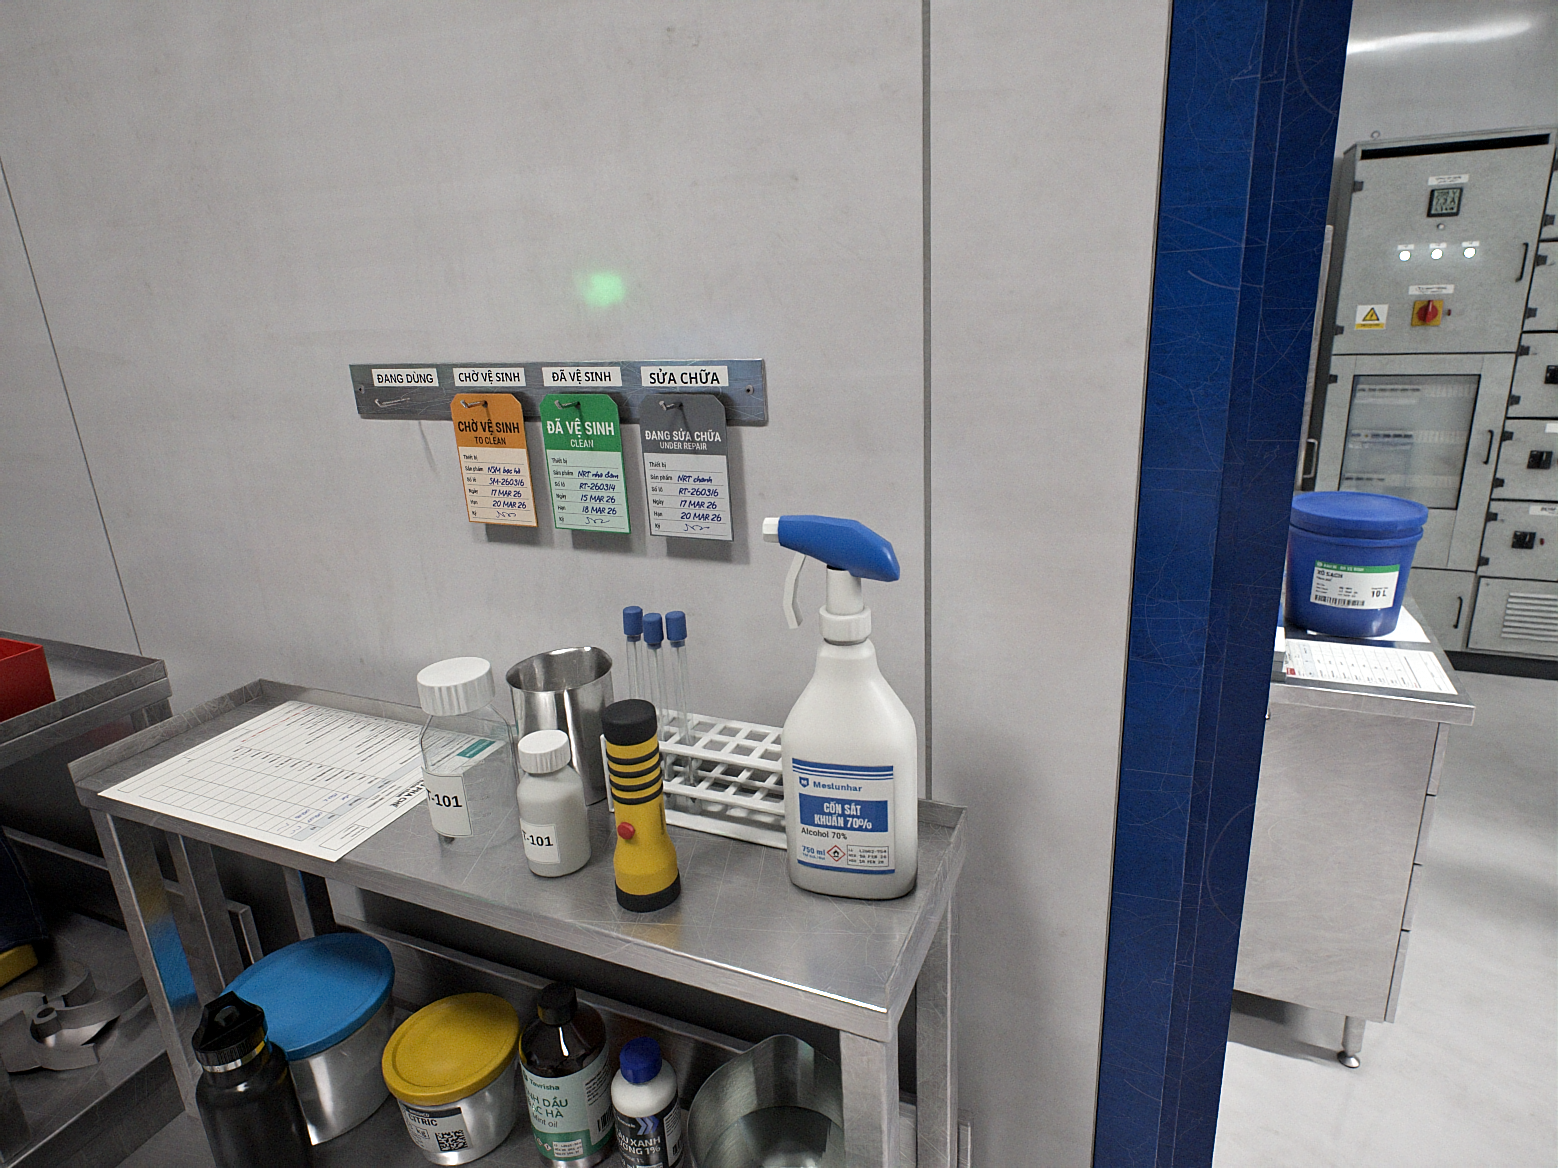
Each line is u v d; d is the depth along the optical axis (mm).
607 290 757
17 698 936
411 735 915
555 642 897
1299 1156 1836
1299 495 2124
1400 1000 2199
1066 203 601
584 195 739
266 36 818
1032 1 575
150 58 881
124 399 1050
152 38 872
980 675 726
